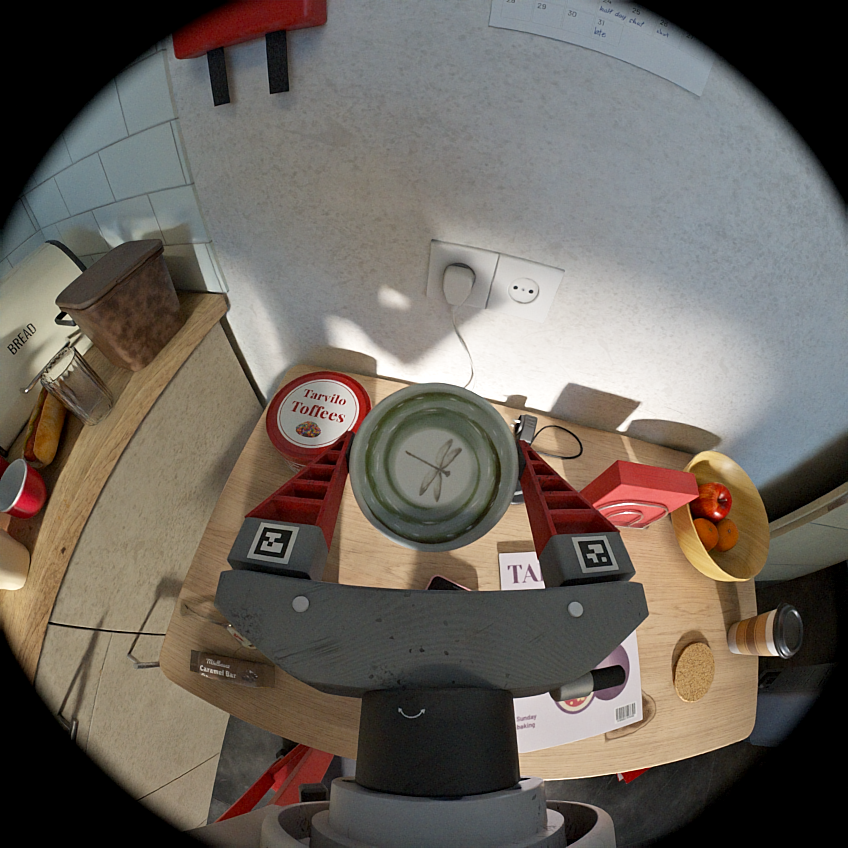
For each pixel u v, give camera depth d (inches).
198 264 16.46
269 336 21.82
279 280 17.40
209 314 17.61
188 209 13.05
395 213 13.08
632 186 9.45
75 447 11.03
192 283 17.88
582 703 12.02
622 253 12.06
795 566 27.41
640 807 21.53
